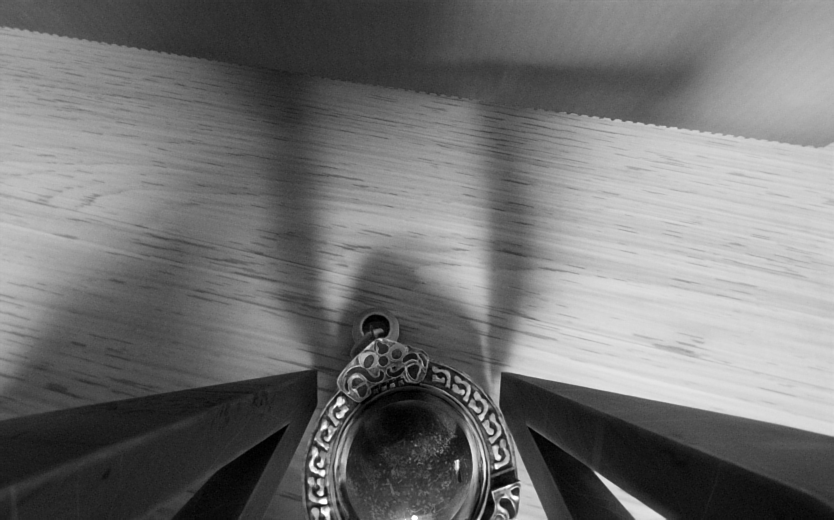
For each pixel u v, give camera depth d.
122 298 0.116
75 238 0.124
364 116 0.147
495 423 0.089
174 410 0.052
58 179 0.134
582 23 0.082
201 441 0.052
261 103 0.149
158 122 0.145
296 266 0.121
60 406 0.103
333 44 0.098
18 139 0.141
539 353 0.111
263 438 0.070
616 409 0.057
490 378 0.108
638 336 0.113
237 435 0.061
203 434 0.052
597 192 0.134
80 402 0.104
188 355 0.109
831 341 0.113
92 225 0.126
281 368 0.108
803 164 0.140
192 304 0.116
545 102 0.105
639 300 0.118
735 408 0.105
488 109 0.150
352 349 0.101
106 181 0.134
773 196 0.134
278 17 0.093
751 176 0.138
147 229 0.126
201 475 0.052
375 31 0.092
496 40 0.089
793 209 0.132
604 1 0.077
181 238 0.125
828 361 0.111
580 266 0.122
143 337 0.111
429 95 0.152
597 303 0.117
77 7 0.102
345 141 0.142
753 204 0.133
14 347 0.110
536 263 0.123
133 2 0.097
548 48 0.089
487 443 0.088
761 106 0.095
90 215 0.128
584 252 0.124
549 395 0.073
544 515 0.094
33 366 0.108
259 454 0.074
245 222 0.128
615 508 0.066
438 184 0.135
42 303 0.115
